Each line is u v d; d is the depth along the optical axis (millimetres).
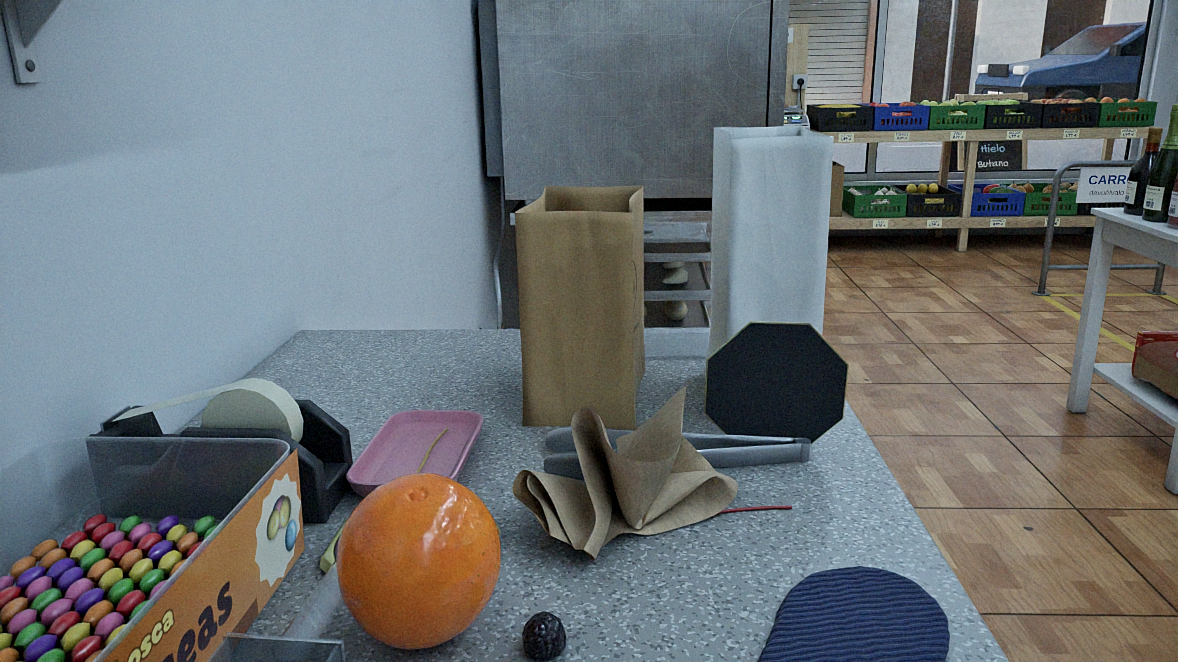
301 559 508
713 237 743
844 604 443
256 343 847
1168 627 1761
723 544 514
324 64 1036
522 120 2002
